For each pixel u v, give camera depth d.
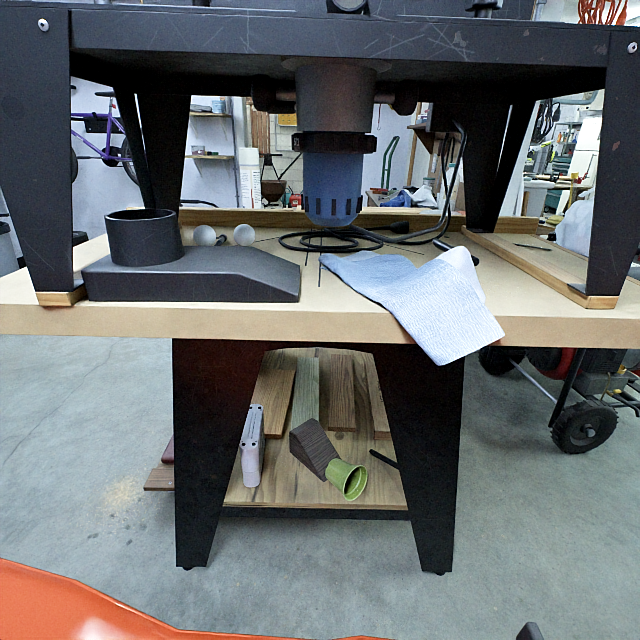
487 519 1.214
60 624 0.513
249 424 1.002
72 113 2.927
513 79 0.632
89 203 3.521
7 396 1.725
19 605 0.500
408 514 0.966
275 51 0.353
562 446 1.440
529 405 1.755
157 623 0.621
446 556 1.013
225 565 1.064
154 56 0.524
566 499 1.290
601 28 0.355
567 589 1.027
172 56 0.521
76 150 3.315
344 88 0.463
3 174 0.389
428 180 2.258
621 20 1.515
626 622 0.958
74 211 3.555
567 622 0.956
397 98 0.504
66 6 0.333
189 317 0.467
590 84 0.524
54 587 0.537
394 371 0.813
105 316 0.467
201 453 0.894
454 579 1.044
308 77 0.468
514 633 0.931
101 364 1.985
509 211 1.818
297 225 0.897
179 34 0.345
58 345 2.153
